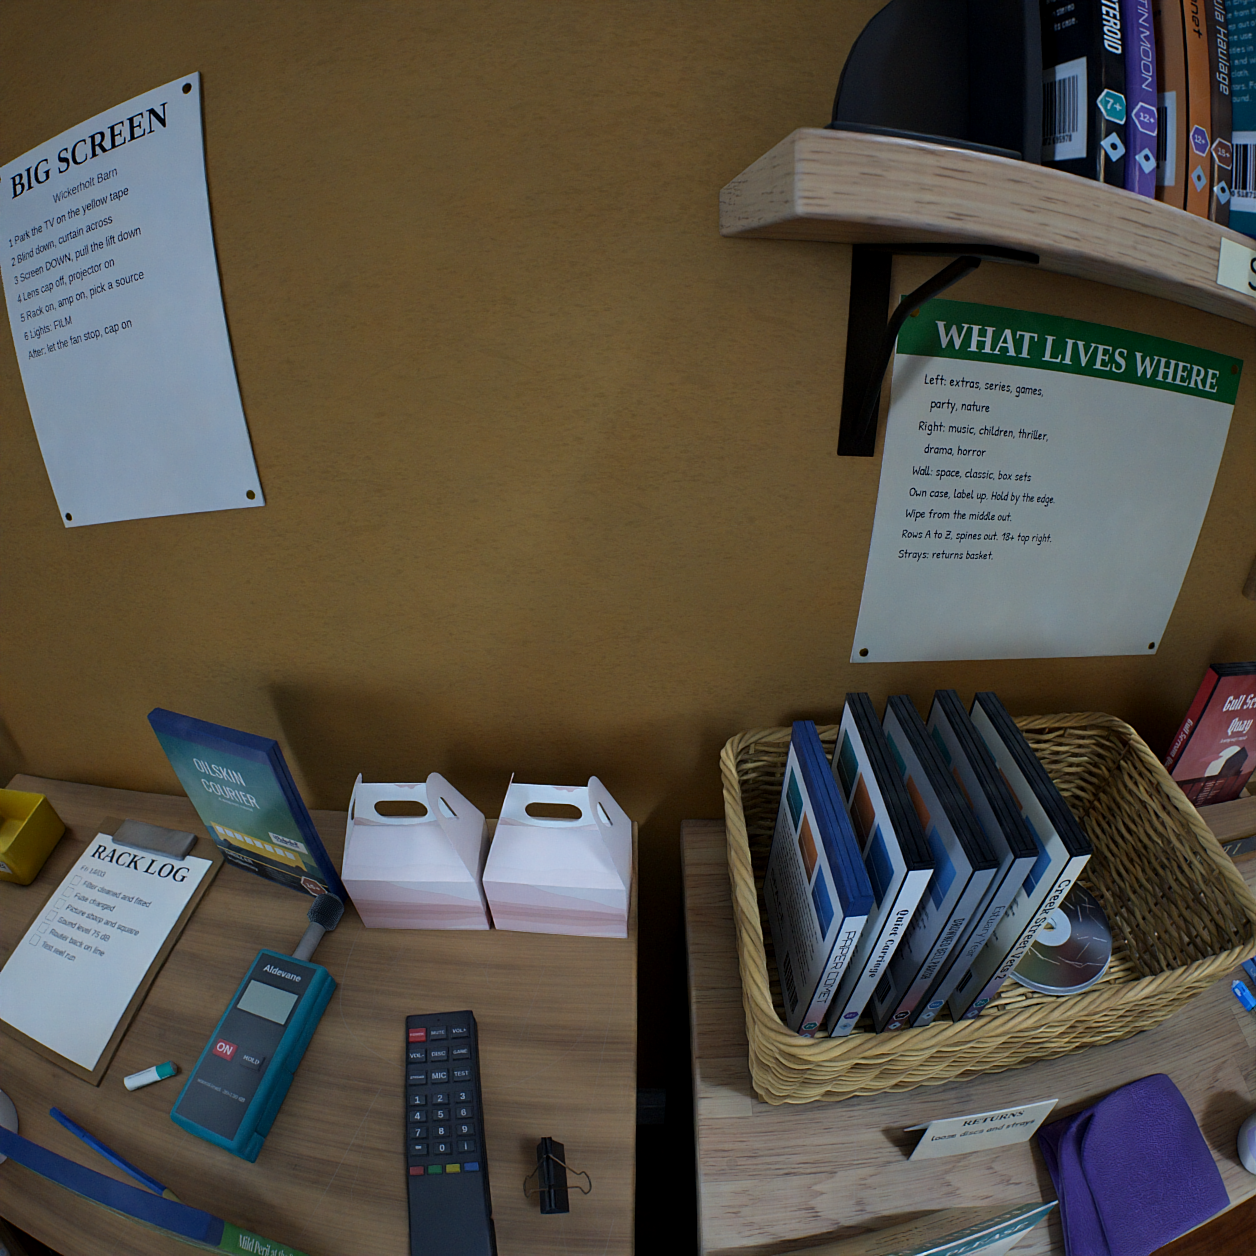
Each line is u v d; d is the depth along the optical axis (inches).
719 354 14.26
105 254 12.35
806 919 13.89
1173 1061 12.05
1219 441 14.15
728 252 13.02
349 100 11.08
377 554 17.16
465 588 17.67
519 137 11.73
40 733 21.76
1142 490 15.21
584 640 18.47
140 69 9.88
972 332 13.48
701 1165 12.36
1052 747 18.47
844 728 15.30
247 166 11.71
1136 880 17.20
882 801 12.40
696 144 11.76
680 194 12.37
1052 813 11.42
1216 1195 7.70
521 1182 12.03
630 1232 11.01
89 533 16.81
